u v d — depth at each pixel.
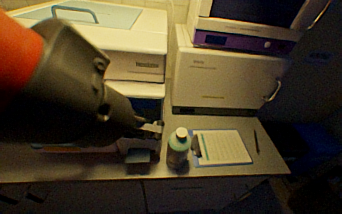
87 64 0.125
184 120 0.657
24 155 0.458
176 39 0.558
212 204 0.960
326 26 0.776
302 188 1.201
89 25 0.355
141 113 0.344
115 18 0.423
